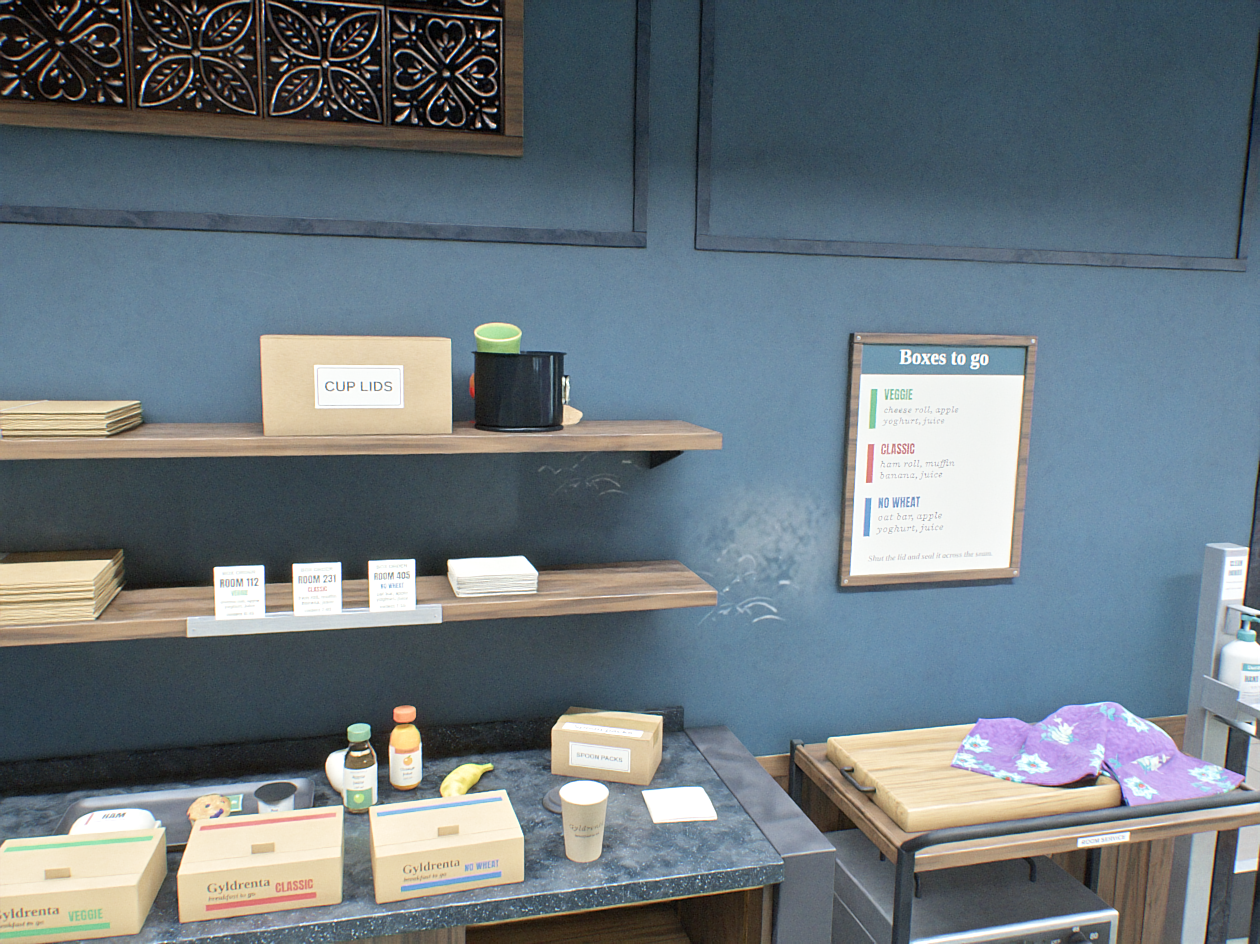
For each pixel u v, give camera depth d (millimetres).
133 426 1686
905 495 2157
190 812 1610
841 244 2037
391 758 1795
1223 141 2240
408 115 1788
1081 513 2292
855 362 2071
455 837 1500
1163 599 2389
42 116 1635
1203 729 2325
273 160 1748
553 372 1730
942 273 2111
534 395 1711
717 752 1994
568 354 1932
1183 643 2424
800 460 2091
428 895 1474
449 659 1962
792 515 2106
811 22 1958
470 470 1917
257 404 1801
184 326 1751
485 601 1714
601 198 1904
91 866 1403
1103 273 2212
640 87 1886
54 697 1787
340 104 1757
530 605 1728
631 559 2028
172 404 1765
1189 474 2353
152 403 1756
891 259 2076
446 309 1861
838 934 2068
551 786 1834
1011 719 2192
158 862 1472
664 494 2025
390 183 1803
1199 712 2336
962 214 2103
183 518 1798
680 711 2089
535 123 1852
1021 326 2179
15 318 1682
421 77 1785
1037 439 2232
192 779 1835
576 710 1965
